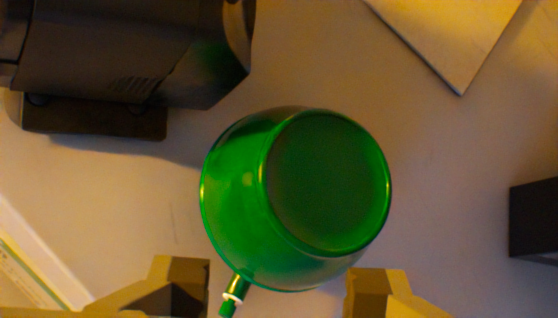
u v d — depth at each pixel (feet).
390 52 1.018
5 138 0.790
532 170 1.075
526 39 1.127
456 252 0.991
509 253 1.017
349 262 0.761
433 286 0.965
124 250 0.815
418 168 0.995
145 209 0.834
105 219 0.814
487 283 1.000
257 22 0.944
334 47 0.983
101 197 0.817
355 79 0.985
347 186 0.754
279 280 0.762
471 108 1.054
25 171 0.791
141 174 0.841
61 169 0.806
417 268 0.961
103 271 0.801
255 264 0.751
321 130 0.755
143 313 0.544
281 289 0.794
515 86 1.097
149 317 0.494
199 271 0.624
